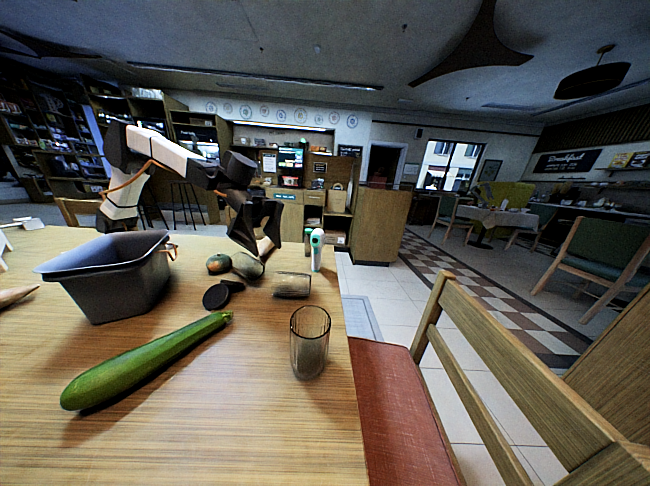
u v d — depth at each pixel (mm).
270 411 228
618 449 180
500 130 4458
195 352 293
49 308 355
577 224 1550
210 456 189
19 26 2508
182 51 2766
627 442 180
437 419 479
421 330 581
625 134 3223
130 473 174
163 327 334
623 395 649
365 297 1590
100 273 288
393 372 533
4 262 464
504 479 290
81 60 3242
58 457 180
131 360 232
